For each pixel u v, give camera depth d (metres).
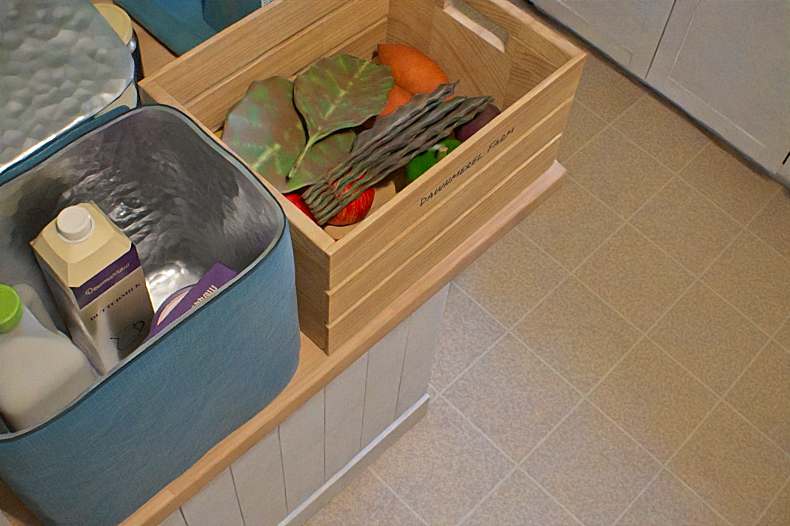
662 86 2.419
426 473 1.897
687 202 2.362
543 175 1.187
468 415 1.979
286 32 1.089
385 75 1.179
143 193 0.945
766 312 2.187
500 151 1.018
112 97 0.849
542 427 1.976
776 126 2.218
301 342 1.025
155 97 0.947
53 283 0.865
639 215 2.324
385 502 1.855
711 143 2.488
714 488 1.920
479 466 1.915
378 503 1.853
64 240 0.806
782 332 2.158
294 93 1.098
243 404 0.913
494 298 2.152
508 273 2.194
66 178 0.842
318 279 0.906
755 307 2.193
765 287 2.229
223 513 1.453
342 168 1.039
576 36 2.685
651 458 1.951
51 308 0.950
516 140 1.045
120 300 0.878
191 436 0.864
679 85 2.376
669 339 2.124
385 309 1.057
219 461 0.942
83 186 0.871
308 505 1.750
